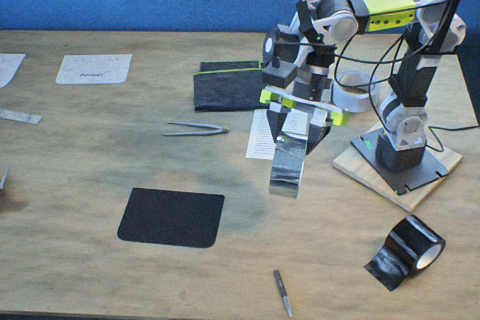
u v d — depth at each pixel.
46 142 1.387
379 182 1.242
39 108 1.473
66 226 1.211
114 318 1.075
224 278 1.111
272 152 1.336
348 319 1.043
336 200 1.233
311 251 1.146
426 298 1.067
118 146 1.369
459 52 1.730
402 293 1.075
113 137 1.390
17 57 1.625
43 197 1.268
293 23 1.031
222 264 1.133
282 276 1.110
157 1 1.679
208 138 1.376
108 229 1.202
